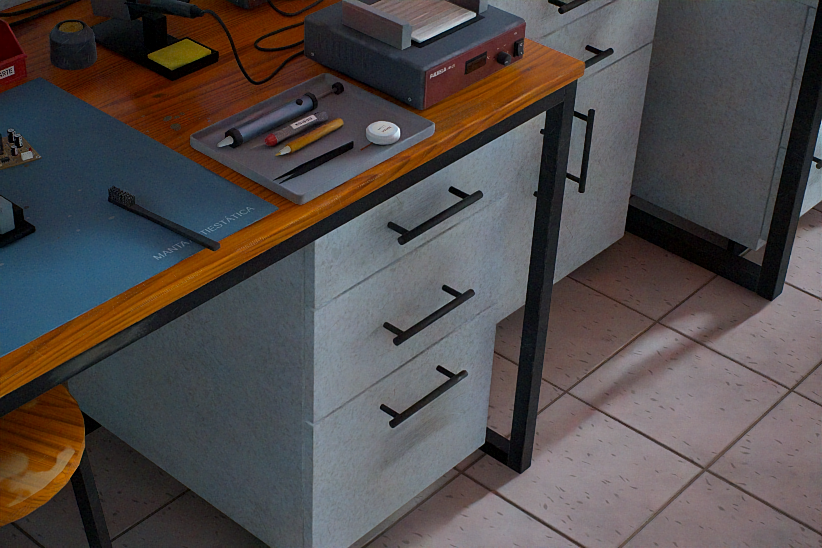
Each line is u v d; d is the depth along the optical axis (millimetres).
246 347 2110
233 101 1979
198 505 2451
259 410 2156
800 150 2794
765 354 2850
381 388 2180
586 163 2671
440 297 2201
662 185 3144
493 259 2275
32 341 1543
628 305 2963
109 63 2053
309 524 2197
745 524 2469
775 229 2908
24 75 2007
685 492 2527
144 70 2040
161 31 2055
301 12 2205
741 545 2429
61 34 2010
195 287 1663
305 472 2145
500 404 2695
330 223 1819
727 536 2445
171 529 2403
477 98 2016
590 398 2720
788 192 2852
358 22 2003
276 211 1765
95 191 1780
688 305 2970
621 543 2423
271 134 1873
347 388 2109
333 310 2000
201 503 2455
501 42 2037
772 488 2544
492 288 2310
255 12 2204
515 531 2434
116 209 1750
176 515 2429
